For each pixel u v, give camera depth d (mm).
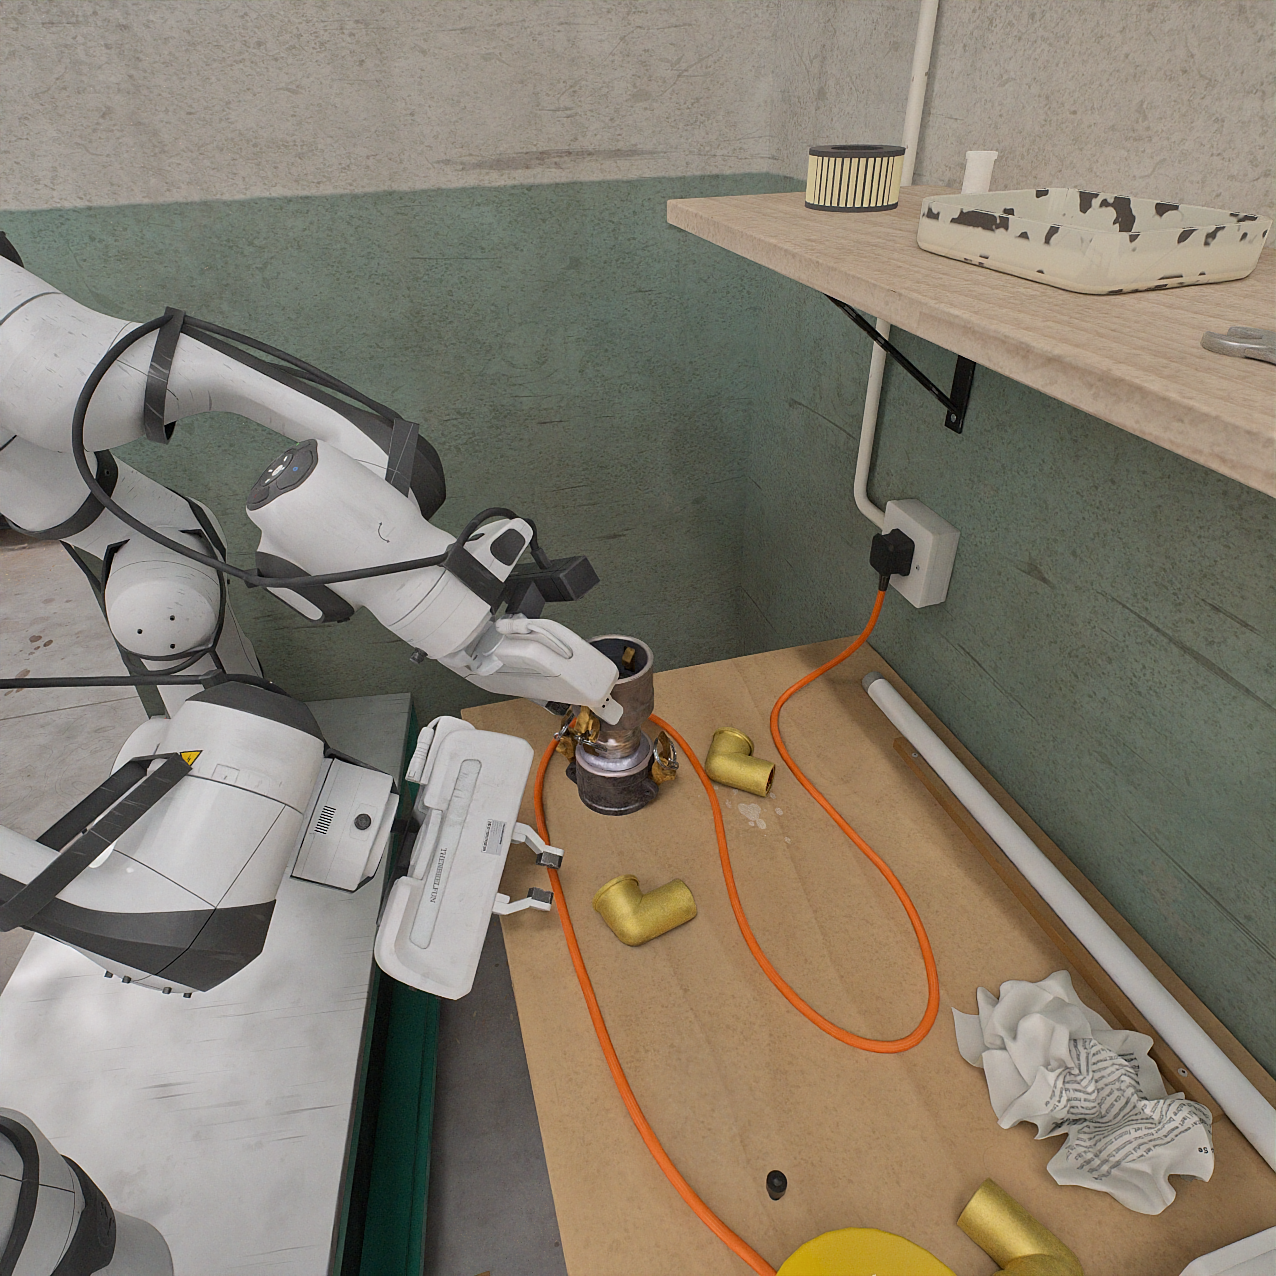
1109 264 392
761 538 1321
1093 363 315
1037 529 728
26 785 1896
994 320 369
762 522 1306
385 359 1088
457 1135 1258
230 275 990
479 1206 1179
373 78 928
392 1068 1188
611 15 958
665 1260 507
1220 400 279
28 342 594
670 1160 547
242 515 1143
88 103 872
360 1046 822
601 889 689
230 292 999
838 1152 556
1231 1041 614
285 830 518
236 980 883
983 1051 609
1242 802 581
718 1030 628
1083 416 658
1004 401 740
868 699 950
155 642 831
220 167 932
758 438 1266
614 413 1214
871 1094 587
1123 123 580
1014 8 654
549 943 692
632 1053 614
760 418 1246
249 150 931
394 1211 1039
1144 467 611
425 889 628
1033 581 744
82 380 609
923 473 875
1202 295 401
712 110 1039
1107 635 672
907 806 813
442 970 612
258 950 502
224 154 927
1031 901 704
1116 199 491
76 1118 768
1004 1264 487
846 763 864
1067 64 616
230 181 941
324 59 907
